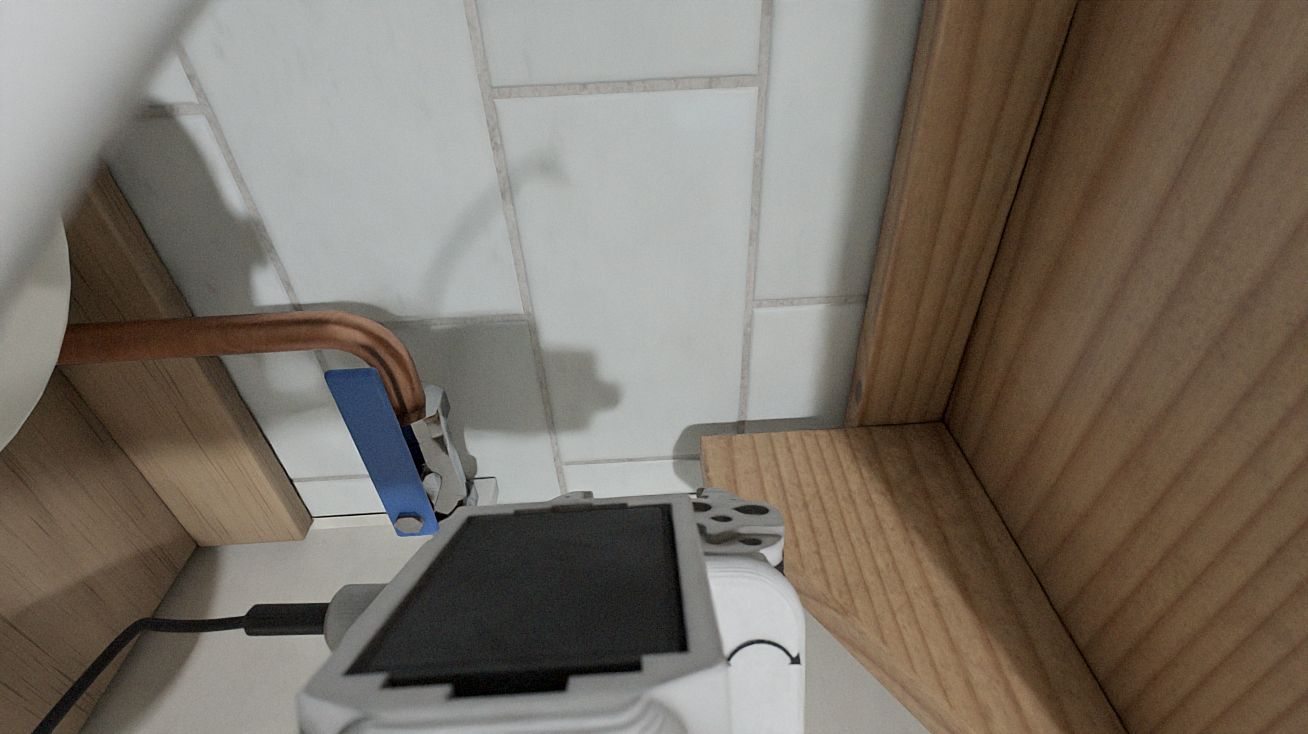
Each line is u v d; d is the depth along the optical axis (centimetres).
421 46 22.0
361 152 24.1
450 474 27.4
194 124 23.1
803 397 32.8
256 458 31.4
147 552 31.7
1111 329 19.8
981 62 21.3
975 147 23.0
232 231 25.7
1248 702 15.8
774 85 23.3
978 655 22.1
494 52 22.2
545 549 6.4
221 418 29.5
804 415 33.6
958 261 25.9
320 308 28.1
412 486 24.2
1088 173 20.4
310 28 21.5
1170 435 17.8
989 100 22.0
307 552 35.9
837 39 22.5
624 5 21.5
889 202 25.6
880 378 29.6
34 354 13.4
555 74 22.8
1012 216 24.7
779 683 8.6
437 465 26.6
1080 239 21.0
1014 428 25.4
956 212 24.6
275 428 32.3
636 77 23.0
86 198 22.9
